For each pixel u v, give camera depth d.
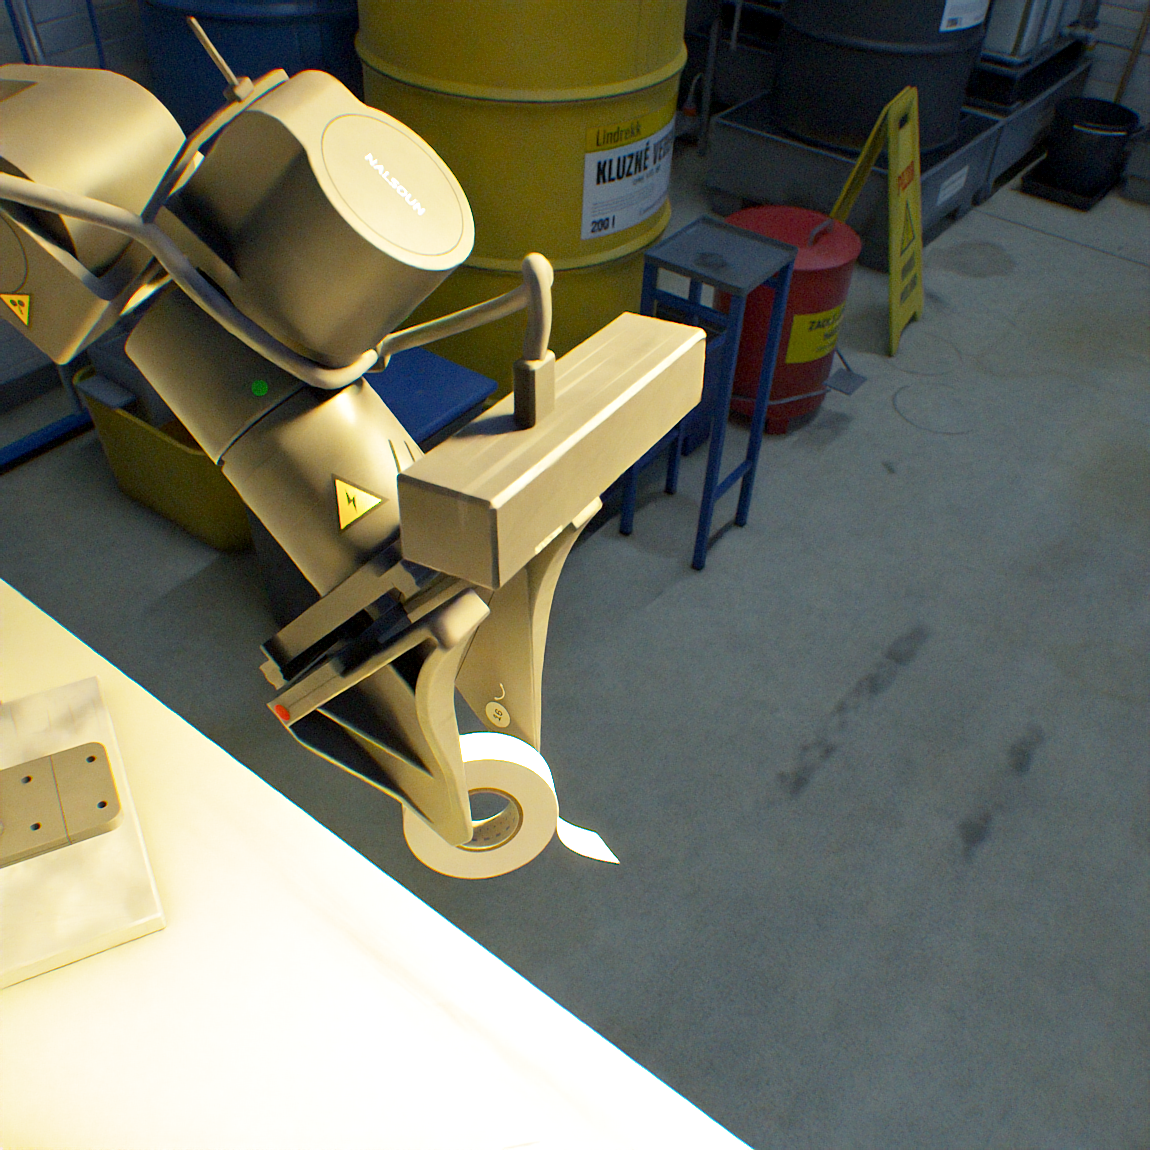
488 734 0.429
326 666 0.360
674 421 0.355
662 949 1.668
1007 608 2.261
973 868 1.798
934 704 2.058
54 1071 0.610
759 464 2.585
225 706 1.977
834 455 2.626
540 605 0.410
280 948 0.671
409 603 0.378
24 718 0.771
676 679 2.075
